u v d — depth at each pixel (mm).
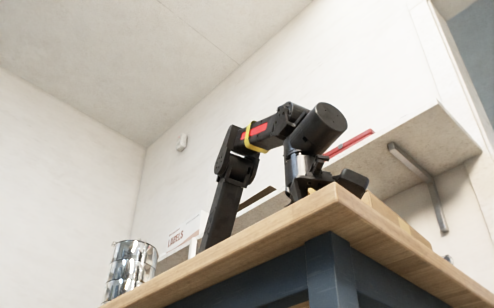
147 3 2246
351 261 516
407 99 1450
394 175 1252
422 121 1076
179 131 2818
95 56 2527
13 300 2109
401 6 1664
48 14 2319
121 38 2422
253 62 2418
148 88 2707
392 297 560
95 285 2437
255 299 569
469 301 667
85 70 2613
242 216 1460
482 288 678
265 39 2392
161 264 1778
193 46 2446
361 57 1722
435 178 1248
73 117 2823
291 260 548
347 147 1264
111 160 2890
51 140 2636
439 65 1390
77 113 2859
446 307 667
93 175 2740
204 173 2324
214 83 2655
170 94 2740
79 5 2270
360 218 491
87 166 2737
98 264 2504
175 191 2503
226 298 616
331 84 1798
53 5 2276
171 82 2662
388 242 531
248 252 566
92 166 2764
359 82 1670
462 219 1138
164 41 2427
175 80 2648
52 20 2347
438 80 1369
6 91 2564
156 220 2538
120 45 2460
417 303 603
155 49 2472
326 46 1939
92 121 2918
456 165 1206
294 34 2199
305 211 498
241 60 2510
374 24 1744
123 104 2825
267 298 553
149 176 2894
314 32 2062
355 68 1722
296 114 743
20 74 2657
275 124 768
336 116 678
